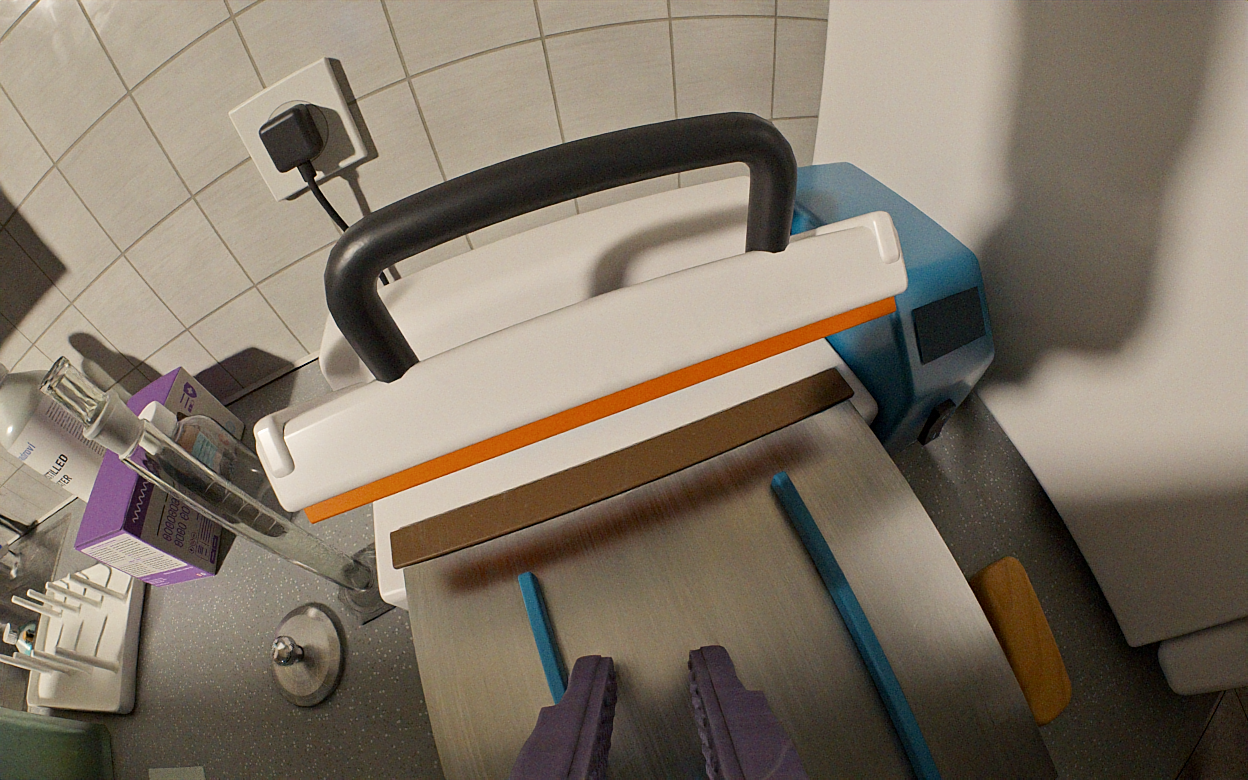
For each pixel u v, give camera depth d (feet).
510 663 0.463
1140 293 0.327
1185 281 0.247
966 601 0.415
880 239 0.410
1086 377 0.470
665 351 0.397
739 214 0.653
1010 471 0.717
